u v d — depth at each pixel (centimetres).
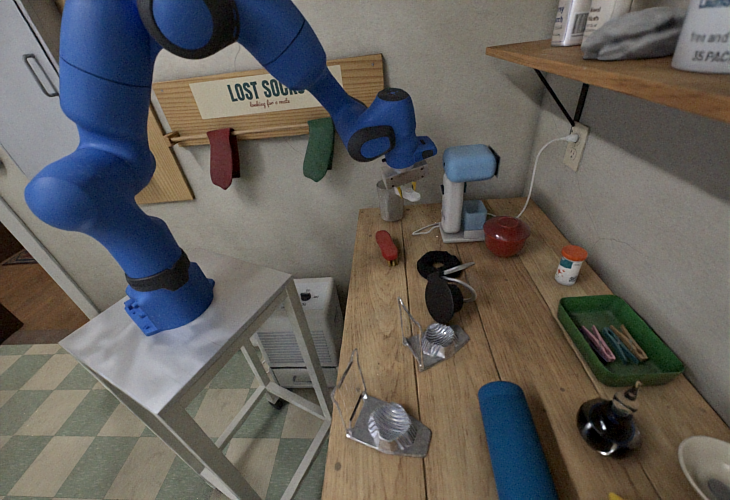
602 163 71.2
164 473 128.8
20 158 104.8
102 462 135.2
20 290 250.7
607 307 62.7
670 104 29.4
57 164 46.7
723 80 28.4
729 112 24.3
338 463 46.6
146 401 54.9
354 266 84.9
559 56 52.4
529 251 81.8
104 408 156.3
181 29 39.4
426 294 68.8
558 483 41.7
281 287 76.7
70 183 45.2
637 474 41.6
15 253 304.0
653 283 59.0
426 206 107.7
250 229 132.4
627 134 63.2
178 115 104.6
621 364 54.0
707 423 45.4
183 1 38.0
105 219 50.4
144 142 54.6
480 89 96.6
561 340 59.3
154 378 58.6
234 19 44.3
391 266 83.1
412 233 93.8
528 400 50.9
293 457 128.3
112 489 126.2
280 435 136.0
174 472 128.7
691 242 50.9
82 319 213.3
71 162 47.5
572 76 44.5
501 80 94.9
